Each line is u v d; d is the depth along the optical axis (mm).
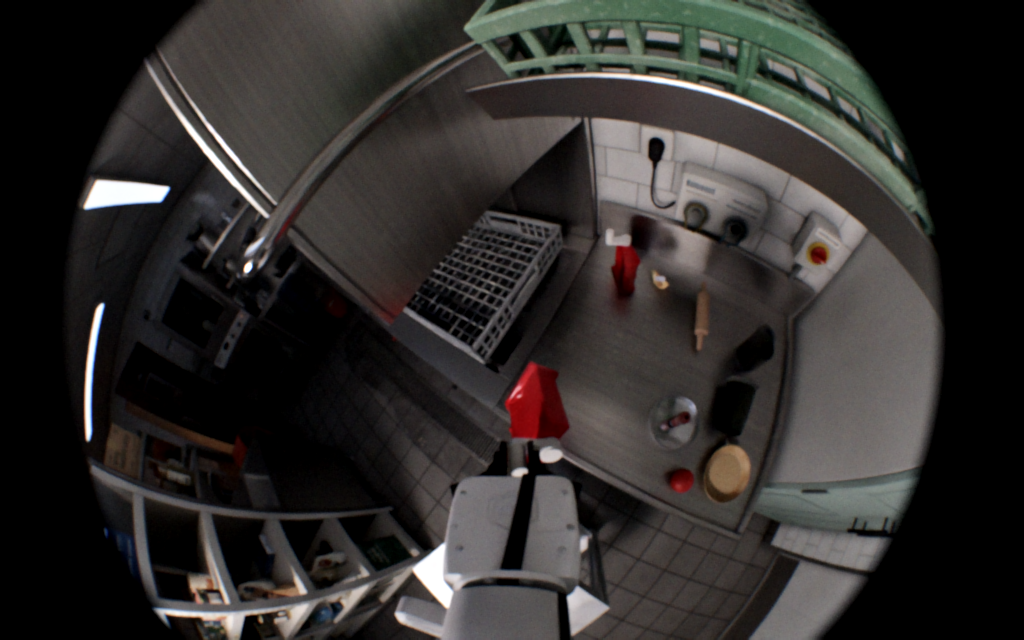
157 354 849
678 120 107
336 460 1402
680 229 583
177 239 860
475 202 336
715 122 87
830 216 189
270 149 113
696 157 397
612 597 762
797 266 338
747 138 78
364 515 1161
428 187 264
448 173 276
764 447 362
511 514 150
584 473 1195
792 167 65
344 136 149
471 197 325
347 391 1962
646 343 613
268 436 1007
